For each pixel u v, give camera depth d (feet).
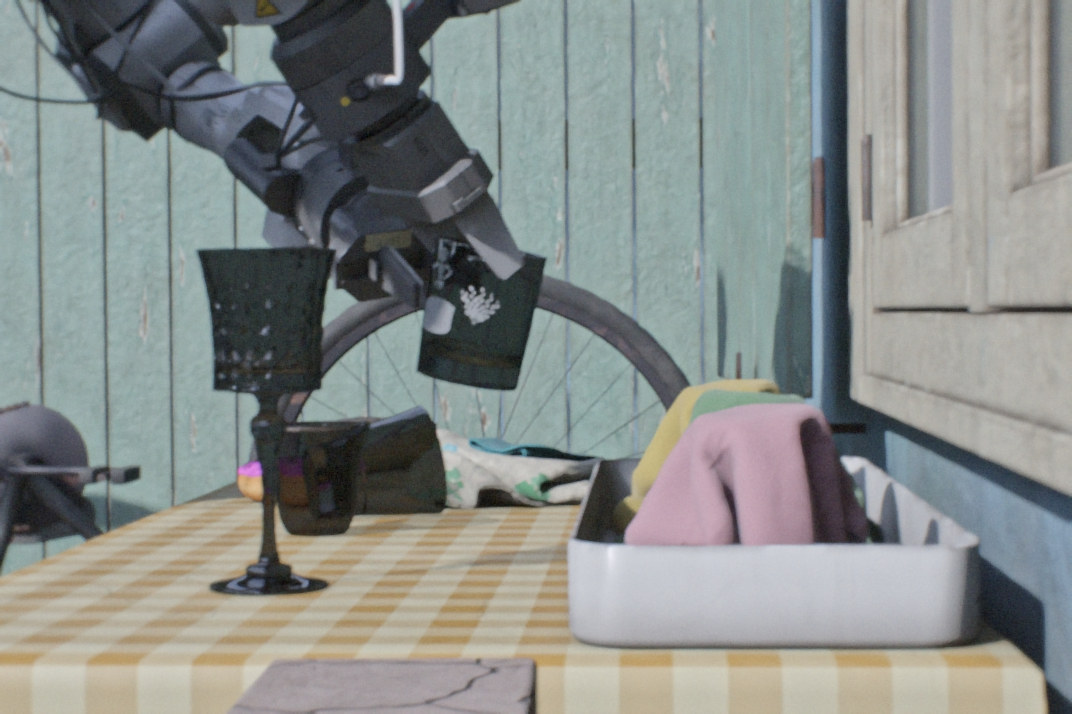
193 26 5.770
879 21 4.682
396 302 9.179
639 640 3.044
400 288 4.688
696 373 10.459
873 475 4.499
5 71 10.644
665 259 10.454
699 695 2.932
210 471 10.627
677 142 10.435
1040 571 3.228
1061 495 3.061
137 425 10.649
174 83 5.699
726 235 6.608
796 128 5.145
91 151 10.625
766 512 3.136
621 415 10.486
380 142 4.265
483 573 3.965
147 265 10.624
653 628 3.041
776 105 5.324
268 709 2.375
